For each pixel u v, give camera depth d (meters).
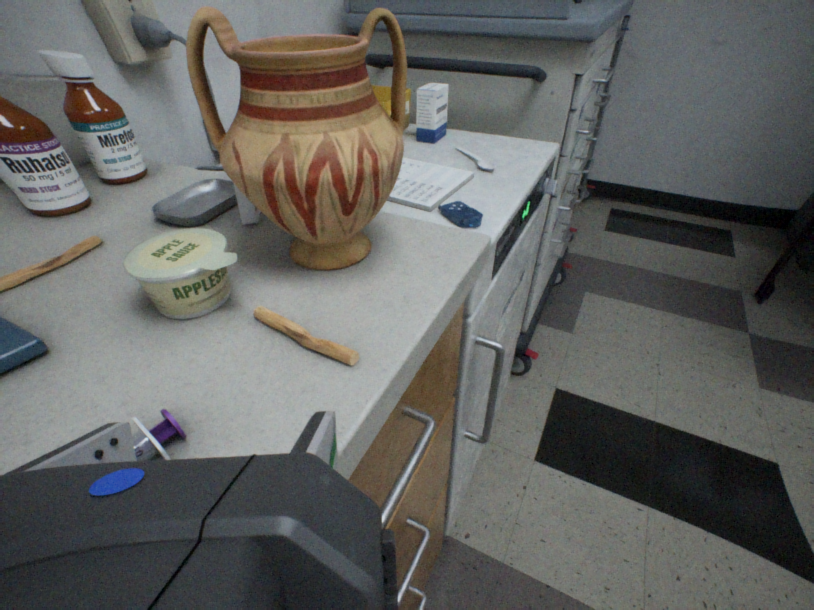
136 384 0.291
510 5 0.847
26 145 0.448
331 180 0.308
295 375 0.295
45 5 0.581
